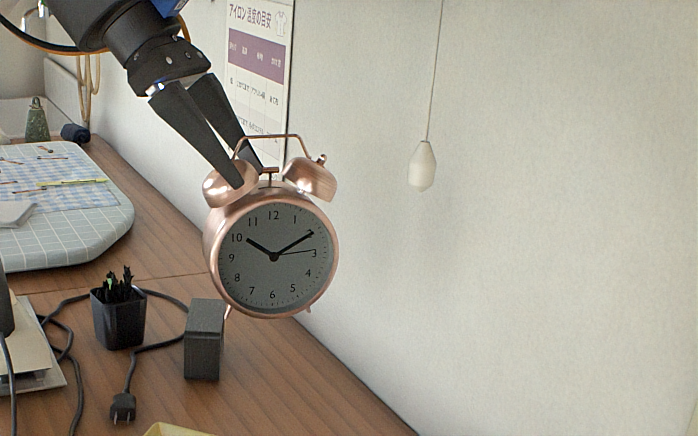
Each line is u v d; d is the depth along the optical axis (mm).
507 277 712
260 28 1079
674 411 563
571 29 596
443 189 778
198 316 973
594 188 603
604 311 613
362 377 976
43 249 1222
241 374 980
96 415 892
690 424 543
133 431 868
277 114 1071
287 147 1068
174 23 688
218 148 687
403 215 847
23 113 2407
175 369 985
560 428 676
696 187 519
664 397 570
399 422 897
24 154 1686
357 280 954
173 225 1425
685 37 505
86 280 1208
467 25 705
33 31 2390
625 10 546
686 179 525
